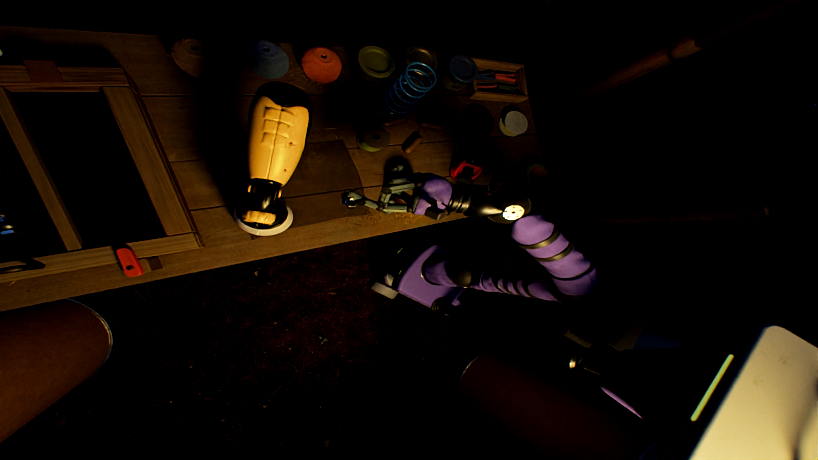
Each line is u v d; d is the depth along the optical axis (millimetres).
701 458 314
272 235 619
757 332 383
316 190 653
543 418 1277
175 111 549
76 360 932
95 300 1113
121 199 520
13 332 795
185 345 1231
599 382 502
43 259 442
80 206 475
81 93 473
